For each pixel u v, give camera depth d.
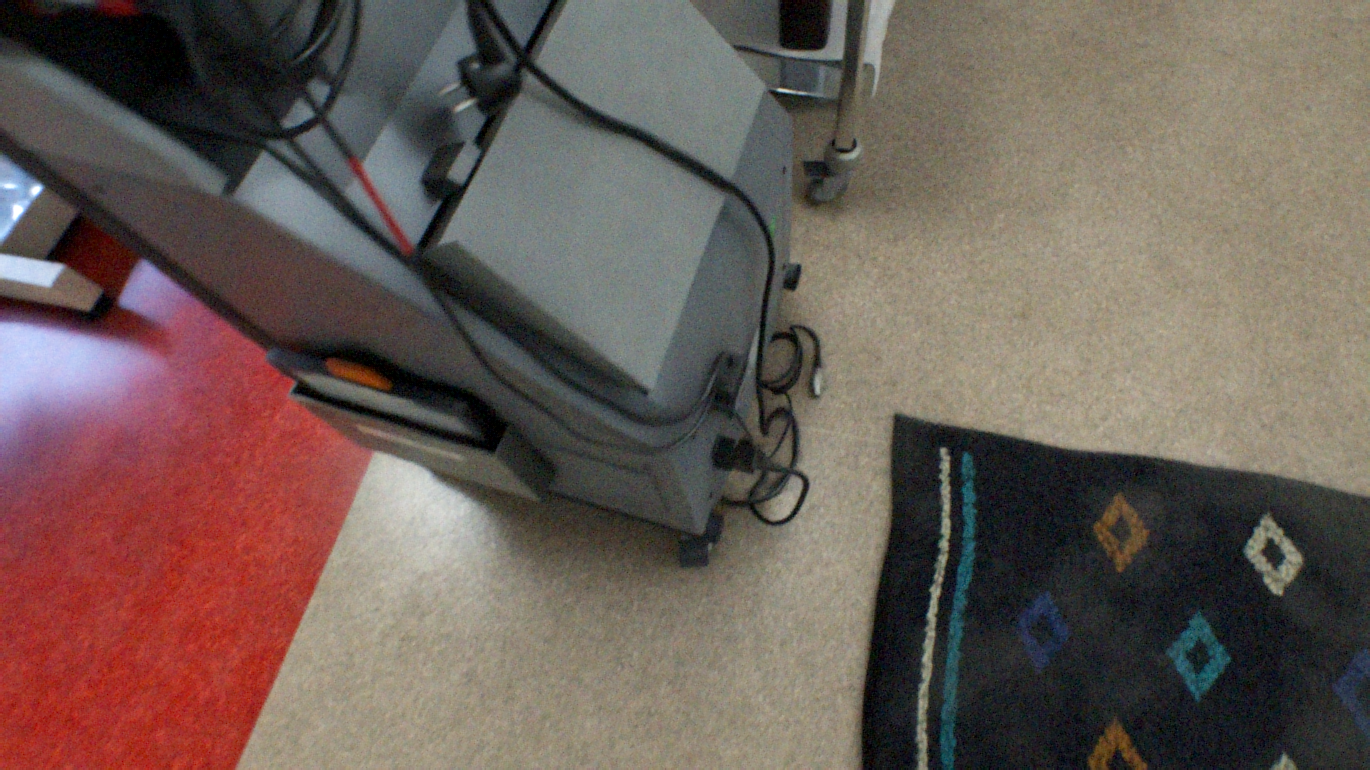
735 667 0.918
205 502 1.062
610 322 0.579
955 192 1.175
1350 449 0.966
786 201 0.878
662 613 0.951
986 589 0.927
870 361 1.069
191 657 0.975
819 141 1.236
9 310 1.225
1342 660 0.866
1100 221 1.133
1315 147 1.155
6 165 1.218
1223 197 1.132
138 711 0.953
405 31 0.519
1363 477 0.951
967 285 1.106
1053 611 0.911
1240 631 0.886
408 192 0.512
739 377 0.706
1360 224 1.096
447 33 0.540
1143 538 0.935
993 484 0.976
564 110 0.566
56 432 1.126
